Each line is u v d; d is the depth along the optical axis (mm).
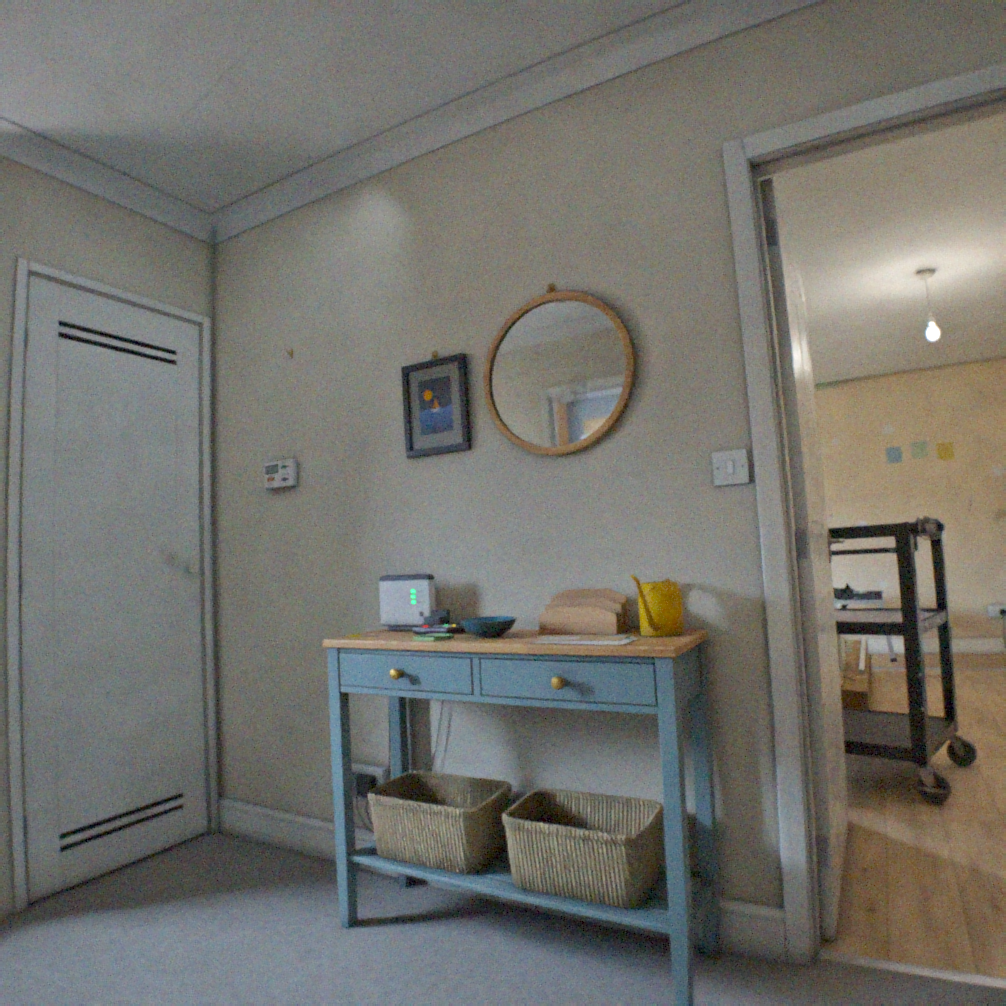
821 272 3520
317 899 1949
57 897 1966
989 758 2796
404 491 2166
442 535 2083
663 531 1740
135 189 2395
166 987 1516
